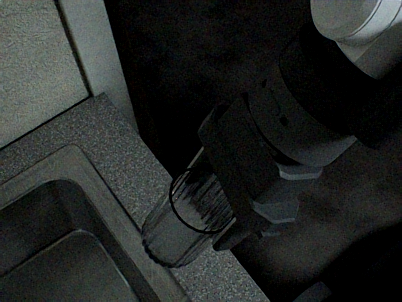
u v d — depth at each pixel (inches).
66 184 40.00
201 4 94.71
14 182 39.43
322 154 17.80
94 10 36.92
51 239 44.16
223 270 35.83
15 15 34.30
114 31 57.43
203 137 20.98
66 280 43.10
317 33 17.04
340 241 73.90
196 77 87.62
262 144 18.60
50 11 35.64
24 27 35.29
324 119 16.75
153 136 73.97
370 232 74.27
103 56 40.31
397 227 74.41
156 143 75.46
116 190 38.90
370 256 72.74
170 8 94.65
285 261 73.01
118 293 42.41
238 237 21.41
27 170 39.82
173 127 83.53
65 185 40.12
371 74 15.92
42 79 39.16
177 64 89.01
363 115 15.77
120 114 41.85
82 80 41.57
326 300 64.37
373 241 73.67
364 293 63.76
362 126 15.84
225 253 36.36
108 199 38.45
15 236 41.39
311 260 72.90
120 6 95.44
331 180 78.12
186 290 35.35
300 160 17.94
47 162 40.05
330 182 77.98
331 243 73.84
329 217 75.56
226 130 20.19
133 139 40.77
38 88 39.52
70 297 42.46
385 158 79.30
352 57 15.47
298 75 16.67
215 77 87.44
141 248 36.69
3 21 34.09
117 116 41.78
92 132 41.23
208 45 90.49
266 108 17.66
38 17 35.41
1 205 38.71
